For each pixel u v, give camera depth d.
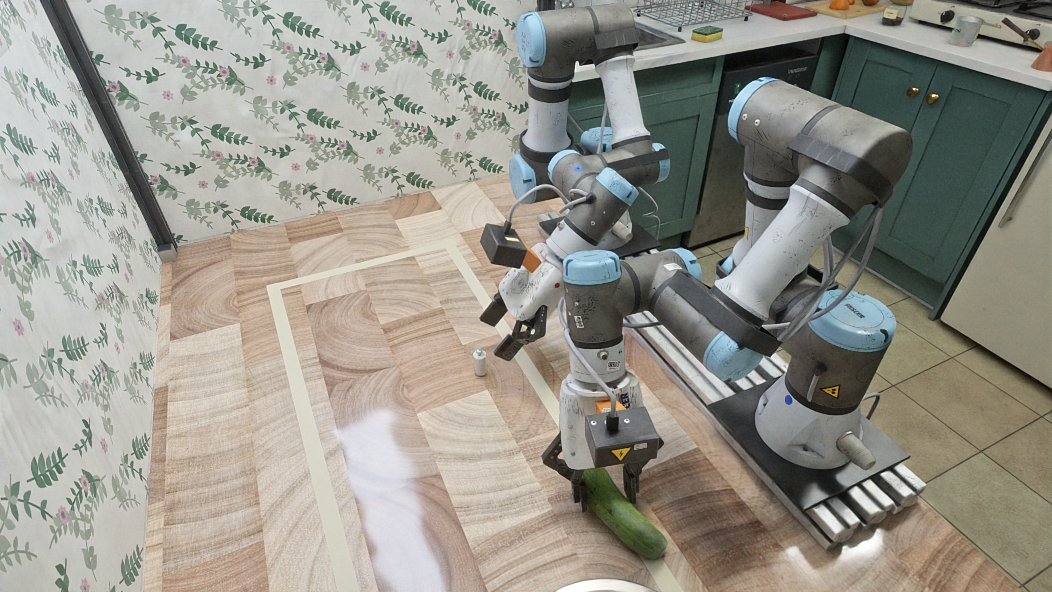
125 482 0.722
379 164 1.348
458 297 1.106
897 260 2.375
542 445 0.836
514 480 0.792
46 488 0.546
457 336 1.020
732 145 2.320
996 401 1.928
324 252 1.233
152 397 0.912
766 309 0.584
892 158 0.519
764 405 0.804
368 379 0.943
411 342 1.010
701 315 0.598
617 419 0.592
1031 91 1.758
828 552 0.706
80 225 0.823
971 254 2.066
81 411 0.661
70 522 0.570
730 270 0.783
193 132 1.152
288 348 1.003
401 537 0.730
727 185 2.436
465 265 1.188
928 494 1.664
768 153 0.610
